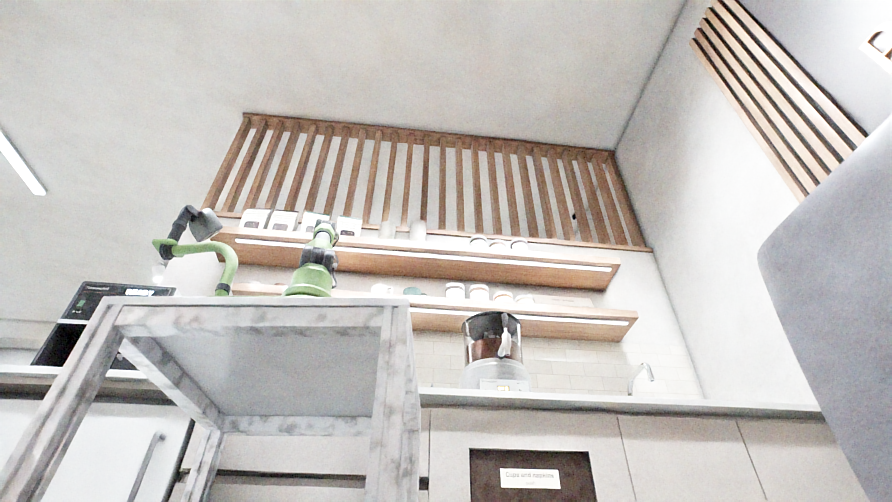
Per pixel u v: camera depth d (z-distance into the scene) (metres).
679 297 2.344
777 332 1.713
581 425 1.275
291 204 2.551
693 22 2.396
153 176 3.384
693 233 2.269
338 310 0.757
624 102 2.950
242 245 2.126
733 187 2.009
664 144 2.593
